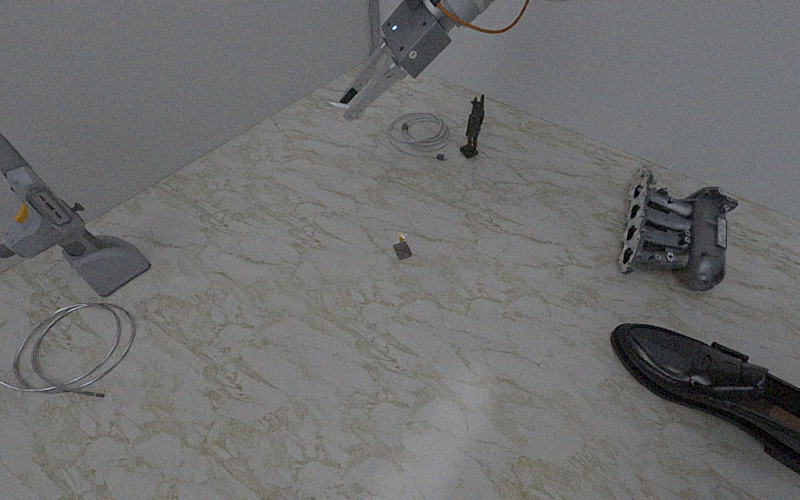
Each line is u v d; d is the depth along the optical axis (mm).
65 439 501
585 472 472
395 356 565
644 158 828
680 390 496
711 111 694
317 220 732
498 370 550
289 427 507
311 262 671
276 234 711
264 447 492
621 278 644
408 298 625
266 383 542
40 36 552
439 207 749
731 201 647
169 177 811
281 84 923
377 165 828
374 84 538
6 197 616
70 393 537
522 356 563
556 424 505
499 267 660
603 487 462
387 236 706
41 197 455
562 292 629
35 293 638
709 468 473
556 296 624
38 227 511
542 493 459
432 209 746
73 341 585
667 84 710
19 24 530
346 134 896
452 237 702
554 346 572
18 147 596
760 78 621
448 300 622
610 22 704
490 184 788
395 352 569
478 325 594
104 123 671
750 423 477
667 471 471
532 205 750
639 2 657
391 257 676
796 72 590
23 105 576
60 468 480
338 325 596
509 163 827
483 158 838
